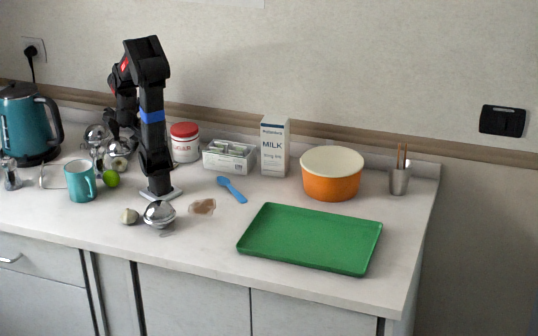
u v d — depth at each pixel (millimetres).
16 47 2220
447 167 1881
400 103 1838
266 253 1567
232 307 1651
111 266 1748
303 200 1806
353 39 1797
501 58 1685
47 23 2128
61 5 2076
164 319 1762
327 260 1567
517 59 1672
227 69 1978
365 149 1945
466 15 1664
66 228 1706
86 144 2117
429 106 1813
